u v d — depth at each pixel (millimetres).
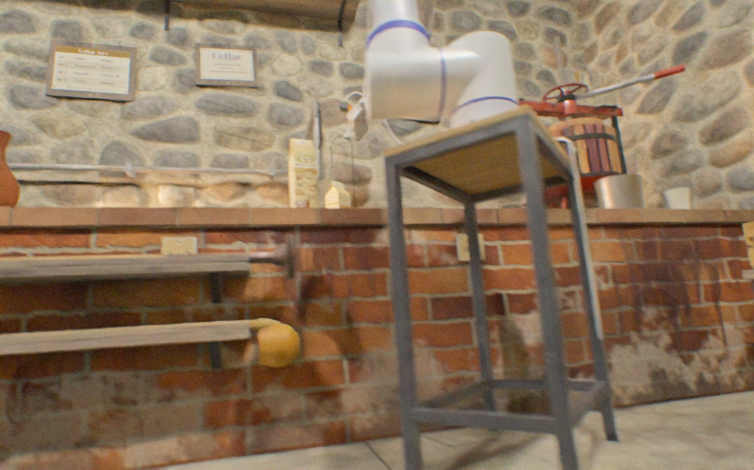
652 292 1448
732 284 1535
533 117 800
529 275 1351
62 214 1066
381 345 1202
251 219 1174
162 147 2045
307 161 1370
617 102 2521
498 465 896
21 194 1868
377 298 1224
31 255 1044
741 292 1538
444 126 2425
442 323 1255
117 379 1038
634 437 1030
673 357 1419
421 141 893
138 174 1991
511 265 1343
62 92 1959
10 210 1042
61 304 1039
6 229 1042
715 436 998
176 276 1095
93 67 2011
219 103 2133
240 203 2078
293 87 2251
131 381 1044
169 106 2077
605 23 2589
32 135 1920
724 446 925
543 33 2718
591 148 1868
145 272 1007
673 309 1455
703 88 2014
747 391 1465
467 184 1174
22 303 1021
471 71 999
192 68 2148
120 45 2086
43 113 1947
